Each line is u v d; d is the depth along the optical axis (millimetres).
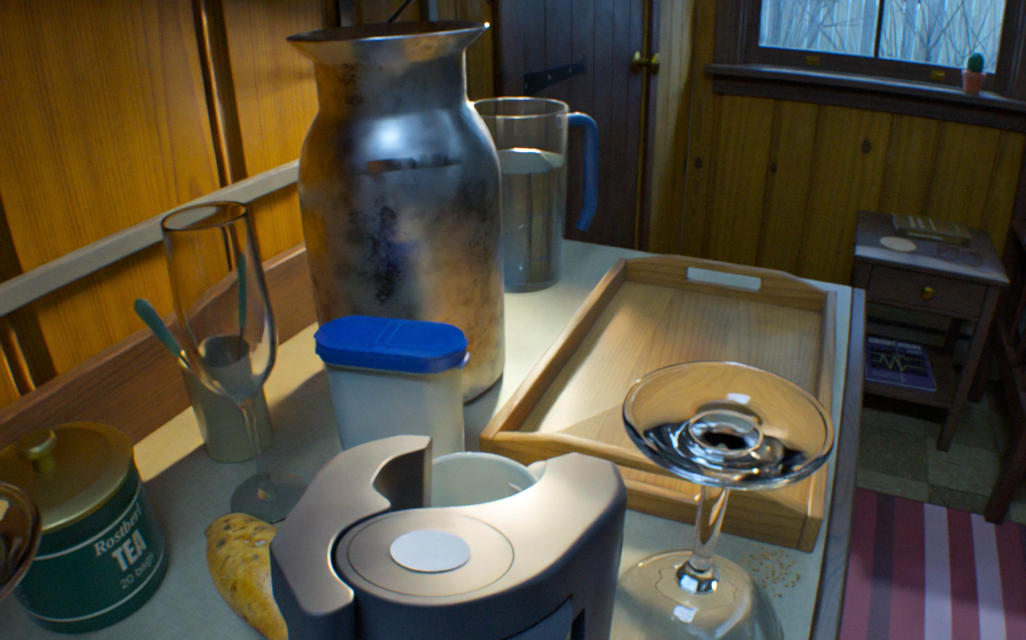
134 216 533
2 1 393
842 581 403
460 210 512
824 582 404
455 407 454
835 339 672
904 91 1904
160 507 483
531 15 1108
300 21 653
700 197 2430
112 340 535
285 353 681
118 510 375
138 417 547
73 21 445
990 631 1287
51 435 372
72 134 467
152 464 527
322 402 603
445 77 493
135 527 390
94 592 369
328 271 533
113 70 485
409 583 139
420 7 826
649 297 748
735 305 725
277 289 674
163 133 541
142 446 548
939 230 1817
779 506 421
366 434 469
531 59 1139
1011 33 1775
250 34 600
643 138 1816
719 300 737
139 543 394
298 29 653
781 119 2186
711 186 2399
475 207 522
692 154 2377
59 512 347
